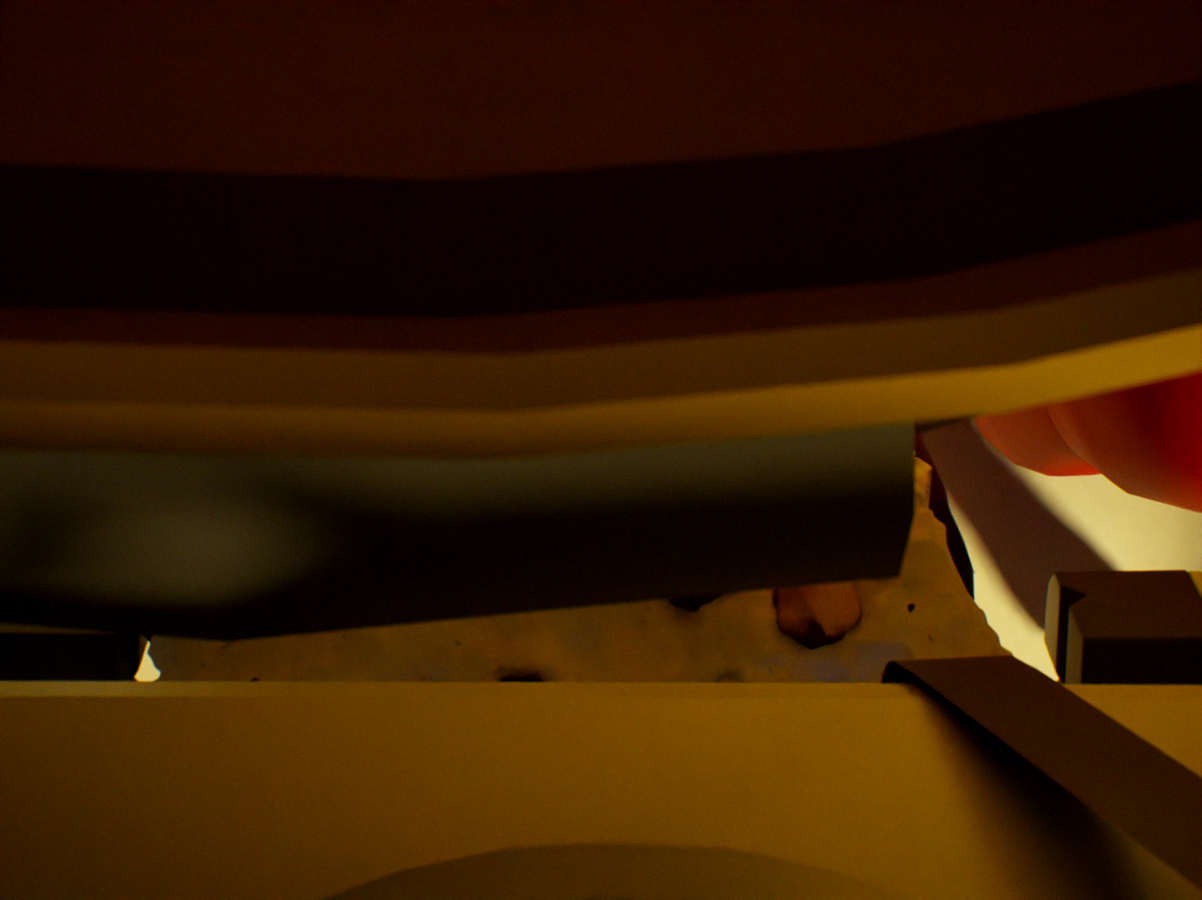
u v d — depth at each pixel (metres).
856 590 0.227
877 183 0.112
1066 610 0.242
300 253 0.107
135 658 0.243
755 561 0.147
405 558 0.143
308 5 0.145
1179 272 0.103
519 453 0.099
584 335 0.102
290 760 0.185
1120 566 0.372
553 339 0.101
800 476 0.144
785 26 0.133
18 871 0.171
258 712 0.191
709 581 0.148
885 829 0.177
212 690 0.195
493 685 0.197
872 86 0.121
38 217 0.106
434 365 0.098
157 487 0.140
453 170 0.111
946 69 0.121
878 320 0.101
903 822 0.178
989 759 0.186
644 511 0.144
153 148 0.111
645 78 0.125
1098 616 0.236
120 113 0.117
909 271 0.111
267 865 0.172
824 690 0.196
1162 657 0.232
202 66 0.128
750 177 0.111
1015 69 0.120
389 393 0.098
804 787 0.182
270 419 0.097
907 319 0.101
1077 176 0.112
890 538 0.147
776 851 0.174
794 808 0.179
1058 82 0.117
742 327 0.101
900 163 0.112
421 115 0.120
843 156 0.112
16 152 0.109
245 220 0.108
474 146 0.114
